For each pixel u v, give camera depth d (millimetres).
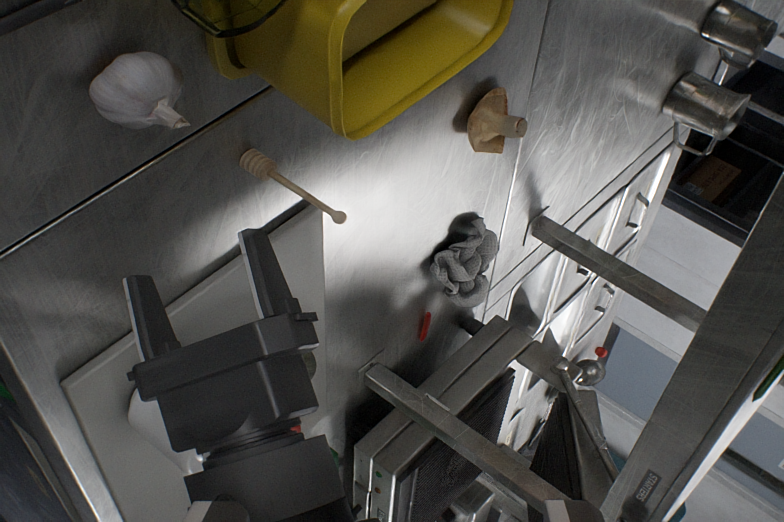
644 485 1014
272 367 573
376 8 716
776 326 741
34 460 1215
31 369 770
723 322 777
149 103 627
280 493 553
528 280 1887
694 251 4956
